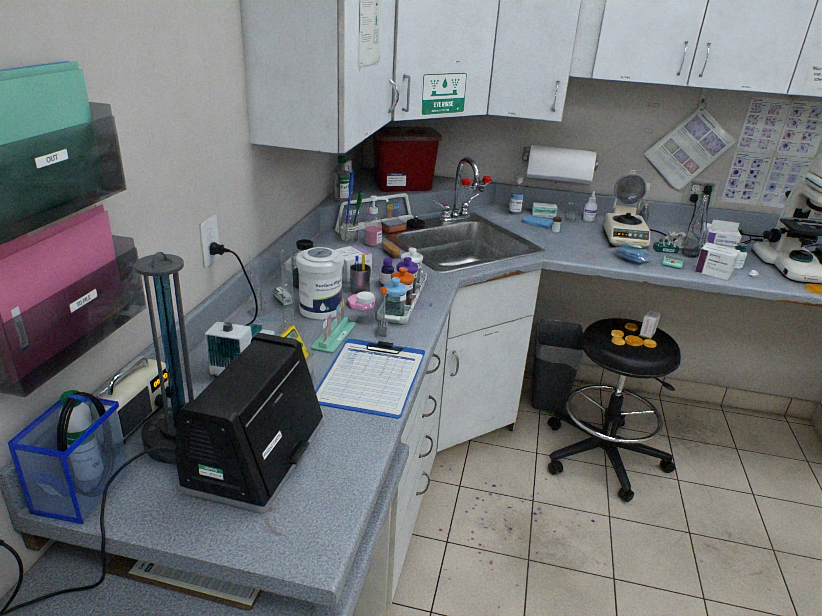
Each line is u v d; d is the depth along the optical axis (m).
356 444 1.370
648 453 2.670
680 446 2.858
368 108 1.963
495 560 2.232
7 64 1.002
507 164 2.867
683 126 2.613
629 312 3.060
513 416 2.738
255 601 1.180
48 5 1.063
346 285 2.077
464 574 2.172
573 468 2.686
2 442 1.109
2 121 0.964
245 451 1.125
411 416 1.733
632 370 2.325
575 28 2.269
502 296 2.362
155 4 1.334
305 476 1.274
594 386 2.796
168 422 1.287
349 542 1.131
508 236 2.578
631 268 2.340
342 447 1.359
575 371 2.897
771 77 2.202
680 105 2.598
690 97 2.576
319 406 1.407
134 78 1.304
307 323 1.836
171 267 1.141
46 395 1.196
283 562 1.085
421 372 1.643
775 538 2.399
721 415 3.089
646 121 2.654
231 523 1.155
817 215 2.284
